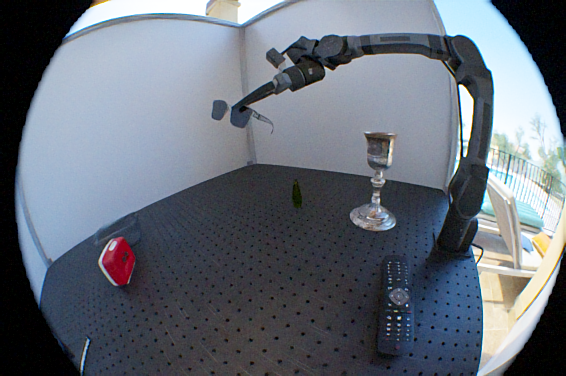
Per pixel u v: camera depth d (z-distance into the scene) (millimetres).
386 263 253
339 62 300
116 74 325
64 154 212
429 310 163
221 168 958
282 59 296
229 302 237
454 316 131
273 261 320
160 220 493
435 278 212
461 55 109
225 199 619
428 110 466
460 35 85
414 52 192
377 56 487
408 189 568
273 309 221
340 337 168
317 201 545
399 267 237
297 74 309
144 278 253
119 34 211
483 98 125
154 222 481
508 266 570
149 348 118
